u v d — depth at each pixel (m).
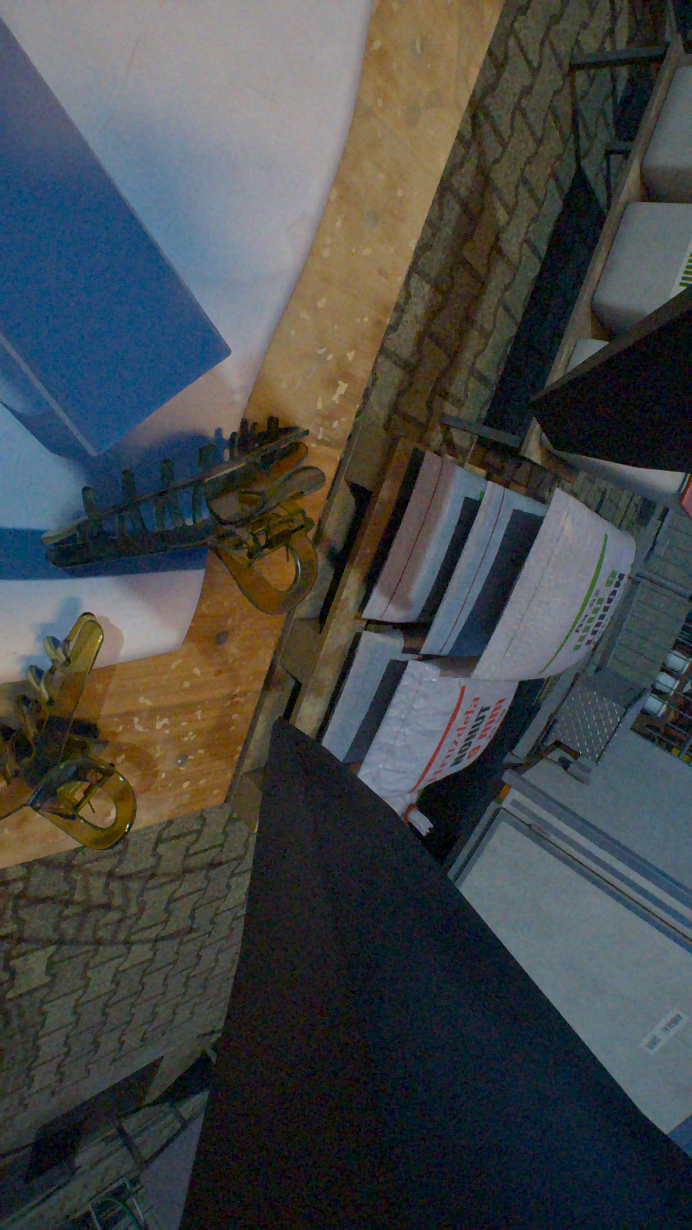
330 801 0.052
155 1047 2.218
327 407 0.210
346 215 0.173
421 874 0.053
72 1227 2.514
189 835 1.619
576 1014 1.953
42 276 0.074
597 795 2.270
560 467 1.582
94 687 0.191
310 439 0.212
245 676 0.248
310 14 0.126
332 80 0.140
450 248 1.271
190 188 0.133
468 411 1.649
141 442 0.160
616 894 1.883
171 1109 2.765
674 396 0.062
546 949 2.057
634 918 1.834
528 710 3.905
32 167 0.069
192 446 0.174
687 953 1.698
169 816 0.254
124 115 0.112
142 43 0.106
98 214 0.076
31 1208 2.171
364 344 0.208
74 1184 2.400
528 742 2.373
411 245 0.199
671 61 1.061
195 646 0.218
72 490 0.151
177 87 0.117
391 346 1.293
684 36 1.571
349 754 1.535
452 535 1.317
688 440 0.066
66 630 0.170
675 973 1.719
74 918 1.403
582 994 1.943
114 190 0.076
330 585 1.552
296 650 1.463
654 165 1.145
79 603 0.170
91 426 0.083
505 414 1.815
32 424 0.134
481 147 1.175
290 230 0.160
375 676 1.447
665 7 1.412
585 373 0.068
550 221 1.508
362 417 1.338
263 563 0.225
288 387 0.193
